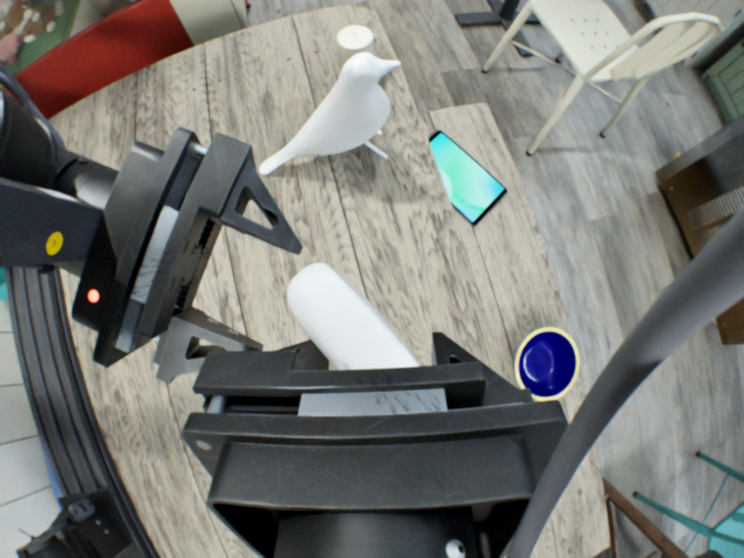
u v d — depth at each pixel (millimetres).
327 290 142
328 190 520
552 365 770
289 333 492
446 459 87
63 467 409
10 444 572
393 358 141
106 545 350
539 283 811
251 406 113
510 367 785
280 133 530
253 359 116
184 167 145
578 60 909
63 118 531
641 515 837
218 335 168
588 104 1394
